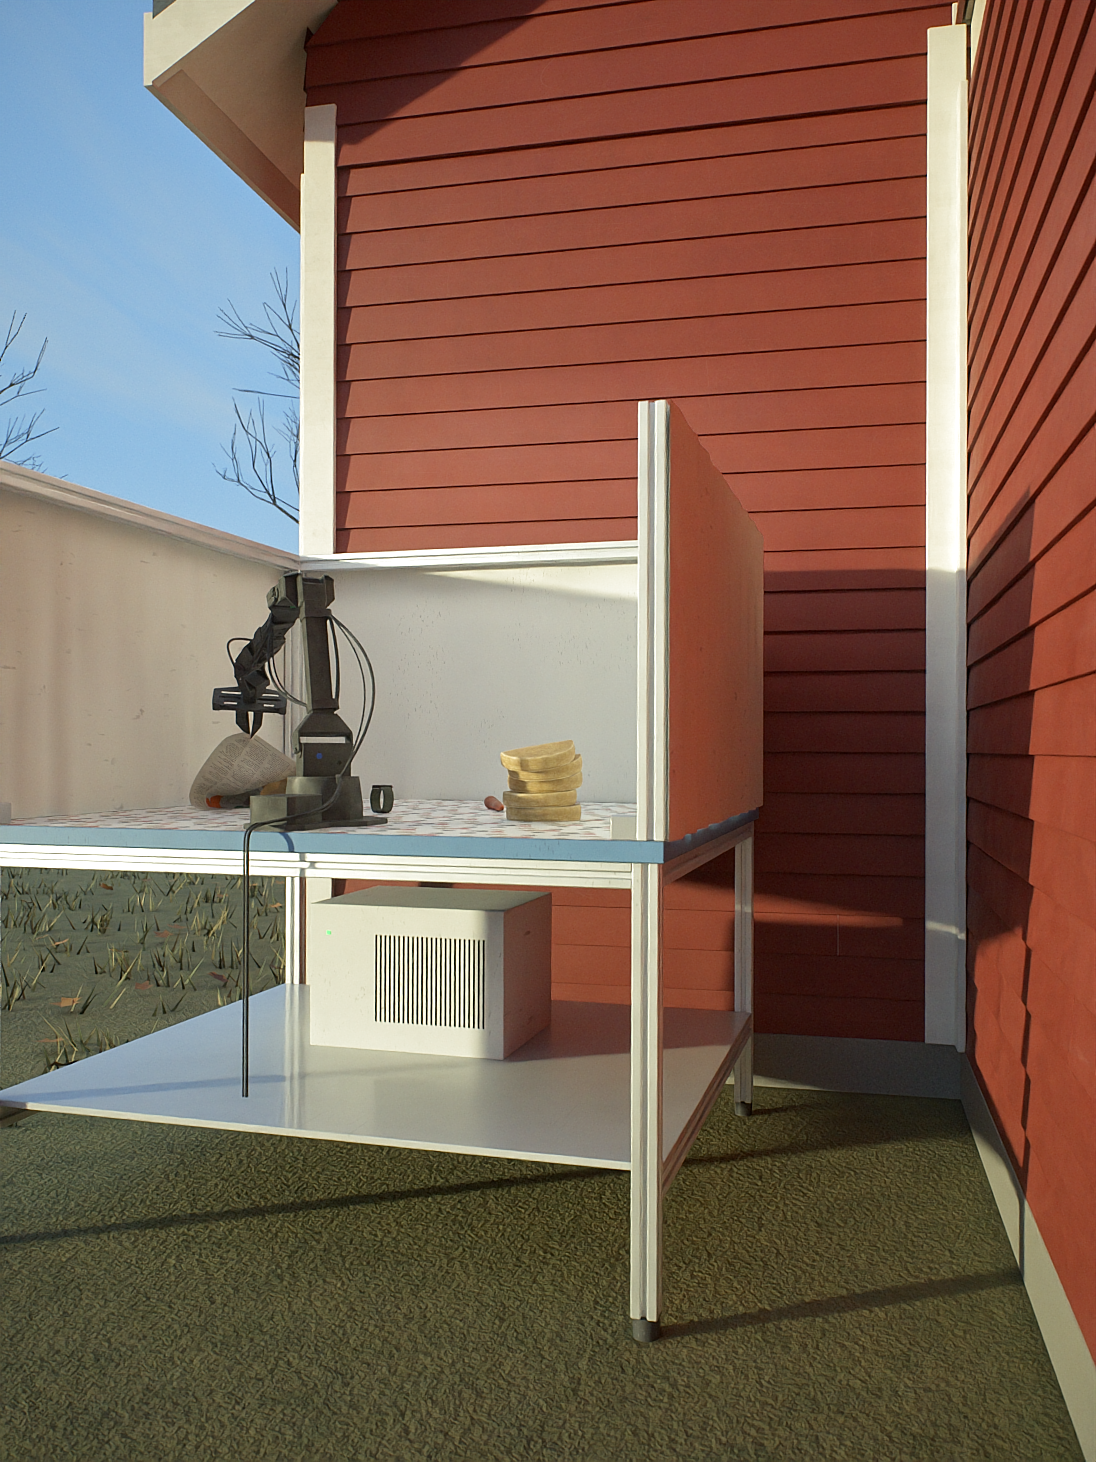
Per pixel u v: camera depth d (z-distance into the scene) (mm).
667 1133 1952
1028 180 1974
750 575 2661
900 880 3044
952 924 2989
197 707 2823
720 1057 2433
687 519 1886
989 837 2483
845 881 3074
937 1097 3011
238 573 2996
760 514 3127
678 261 3173
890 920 3049
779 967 3109
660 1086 1787
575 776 2244
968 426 2948
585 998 3225
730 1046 2523
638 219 3200
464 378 3311
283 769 2655
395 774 3161
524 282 3267
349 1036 2498
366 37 3360
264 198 3850
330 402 3372
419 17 3327
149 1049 2481
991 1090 2446
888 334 3049
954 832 2989
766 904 3113
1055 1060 1745
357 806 2116
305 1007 2887
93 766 2457
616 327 3215
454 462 3314
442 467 3321
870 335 3059
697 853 2152
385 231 3366
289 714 3197
